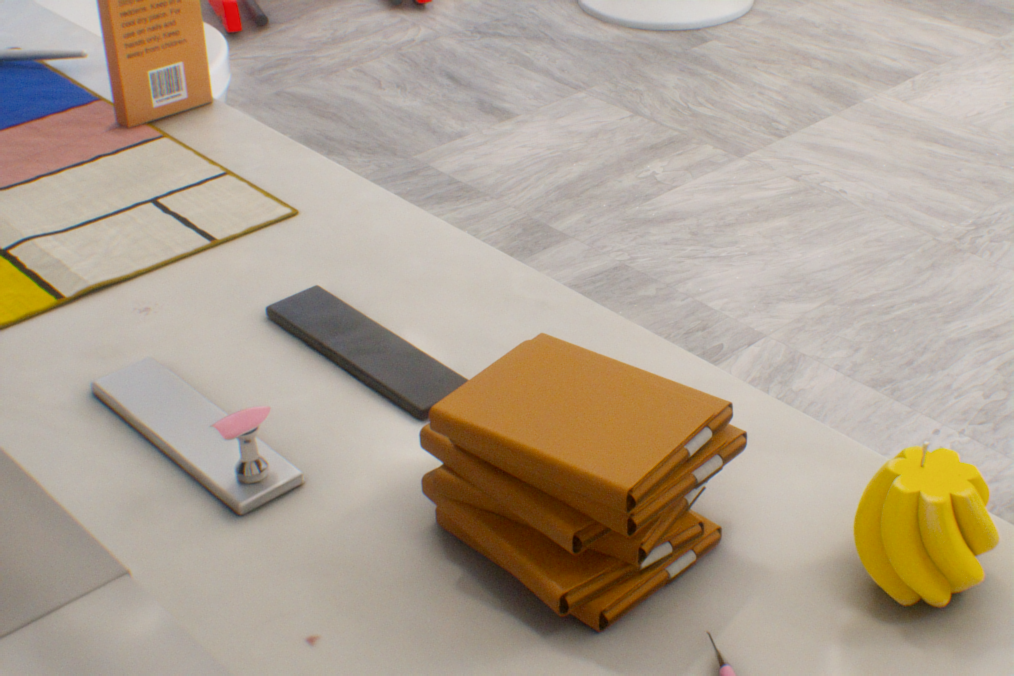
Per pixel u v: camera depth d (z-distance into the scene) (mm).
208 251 852
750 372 2078
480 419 591
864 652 578
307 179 931
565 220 2464
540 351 633
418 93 2915
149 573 618
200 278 826
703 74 2995
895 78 2975
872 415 1989
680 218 2469
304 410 718
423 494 663
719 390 732
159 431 692
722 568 620
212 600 604
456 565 622
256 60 3062
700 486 620
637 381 612
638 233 2425
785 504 656
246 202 901
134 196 908
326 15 3284
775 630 589
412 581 614
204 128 996
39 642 323
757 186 2569
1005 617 594
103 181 925
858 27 3216
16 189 916
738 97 2896
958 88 2931
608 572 586
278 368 749
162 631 326
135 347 766
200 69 1015
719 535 627
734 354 2117
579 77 2983
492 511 612
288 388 734
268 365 752
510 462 581
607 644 582
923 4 3338
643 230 2434
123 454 688
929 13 3289
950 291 2265
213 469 667
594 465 563
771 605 601
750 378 2065
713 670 570
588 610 585
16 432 703
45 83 1058
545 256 2361
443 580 614
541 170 2624
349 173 938
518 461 578
